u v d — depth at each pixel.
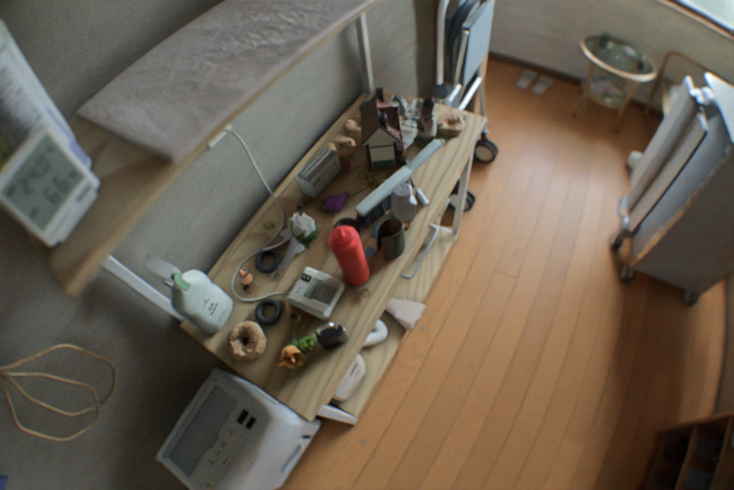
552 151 1.848
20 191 0.210
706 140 0.863
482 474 1.070
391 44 1.202
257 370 0.678
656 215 1.189
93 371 0.591
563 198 1.669
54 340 0.489
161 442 0.861
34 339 0.446
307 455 1.165
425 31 1.406
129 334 0.665
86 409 0.541
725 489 0.515
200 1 0.521
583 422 1.112
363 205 0.802
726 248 0.953
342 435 1.199
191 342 0.870
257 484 0.853
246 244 0.849
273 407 0.834
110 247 0.267
